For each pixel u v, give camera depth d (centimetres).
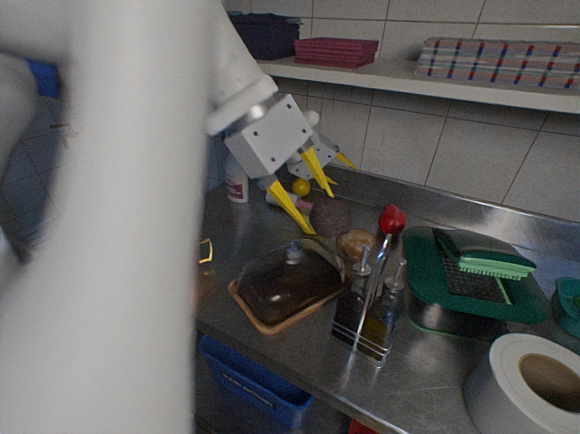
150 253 7.2
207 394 115.4
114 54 5.6
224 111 31.7
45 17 6.8
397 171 90.4
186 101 7.1
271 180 39.5
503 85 49.0
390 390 49.7
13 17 6.8
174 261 8.2
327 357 54.4
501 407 40.5
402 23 71.6
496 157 75.9
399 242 82.4
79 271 6.5
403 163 88.3
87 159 6.2
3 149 39.7
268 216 91.4
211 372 115.3
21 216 176.3
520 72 49.0
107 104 5.9
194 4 6.6
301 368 52.6
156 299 7.7
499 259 47.6
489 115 72.2
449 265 59.9
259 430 105.8
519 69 48.3
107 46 5.6
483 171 78.9
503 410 40.3
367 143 90.6
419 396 49.0
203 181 136.6
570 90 46.4
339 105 89.0
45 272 7.0
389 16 72.2
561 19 59.2
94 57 5.7
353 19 76.2
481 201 81.9
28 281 7.4
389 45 75.2
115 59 5.7
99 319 6.7
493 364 42.7
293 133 39.4
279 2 82.8
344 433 105.6
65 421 6.7
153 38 5.8
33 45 7.7
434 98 76.1
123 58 5.7
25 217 178.2
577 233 74.0
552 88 47.6
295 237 83.2
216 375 114.0
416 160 86.0
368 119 86.9
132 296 7.0
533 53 46.9
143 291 7.3
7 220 171.0
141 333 7.5
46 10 6.6
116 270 6.7
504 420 40.5
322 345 56.4
